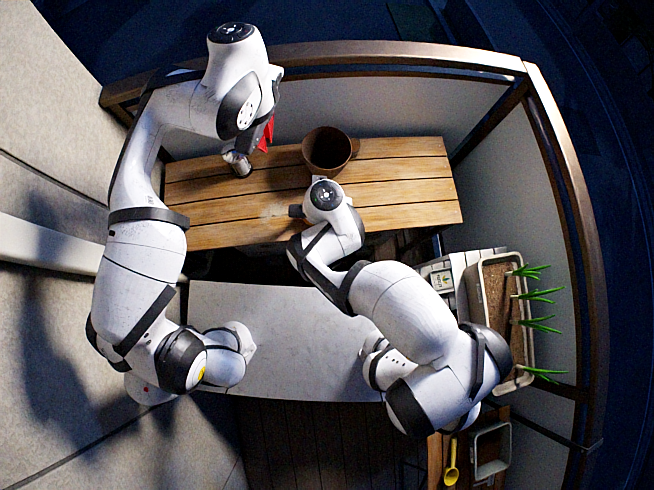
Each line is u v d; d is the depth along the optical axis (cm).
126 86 61.5
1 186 31.7
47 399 36.8
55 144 46.6
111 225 31.5
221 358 66.8
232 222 97.5
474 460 76.4
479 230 116.3
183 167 100.9
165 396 43.6
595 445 46.0
